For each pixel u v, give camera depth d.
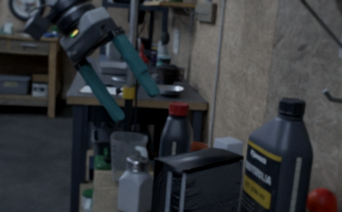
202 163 0.649
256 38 1.414
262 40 1.358
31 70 5.556
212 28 2.014
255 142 0.727
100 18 0.651
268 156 0.688
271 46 1.281
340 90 0.895
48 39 4.894
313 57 1.018
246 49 1.509
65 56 5.580
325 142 0.945
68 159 3.804
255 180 0.725
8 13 5.383
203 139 2.087
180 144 0.826
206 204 0.657
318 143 0.975
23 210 2.818
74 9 0.648
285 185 0.677
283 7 1.207
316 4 1.016
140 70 0.642
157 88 0.653
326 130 0.943
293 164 0.673
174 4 2.340
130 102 1.692
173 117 0.834
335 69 0.918
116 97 1.951
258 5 1.410
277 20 1.245
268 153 0.688
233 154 0.703
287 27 1.174
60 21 0.655
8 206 2.856
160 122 2.807
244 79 1.515
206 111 2.054
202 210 0.655
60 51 5.472
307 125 1.032
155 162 0.662
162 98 2.012
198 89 2.252
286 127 0.676
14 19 5.406
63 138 4.382
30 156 3.802
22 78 5.318
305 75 1.055
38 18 0.605
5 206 2.853
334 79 0.920
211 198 0.664
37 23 0.599
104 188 0.915
